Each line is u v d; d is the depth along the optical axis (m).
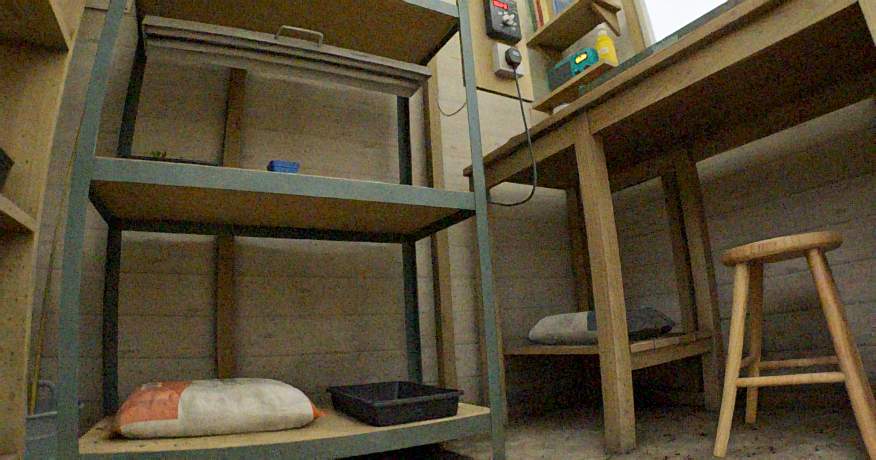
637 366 1.105
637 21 1.690
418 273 1.562
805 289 1.151
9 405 0.540
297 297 1.340
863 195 1.017
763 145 1.286
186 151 1.257
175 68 1.279
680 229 1.508
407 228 1.426
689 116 1.240
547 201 1.934
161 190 0.907
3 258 0.573
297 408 0.906
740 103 1.154
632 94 1.060
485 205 1.141
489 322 1.074
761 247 0.862
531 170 1.652
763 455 0.798
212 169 0.834
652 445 1.031
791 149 1.205
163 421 0.760
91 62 1.145
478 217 1.122
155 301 1.134
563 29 1.885
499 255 1.746
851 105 1.041
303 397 0.926
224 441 0.777
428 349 1.515
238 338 1.228
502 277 1.736
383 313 1.469
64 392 0.620
